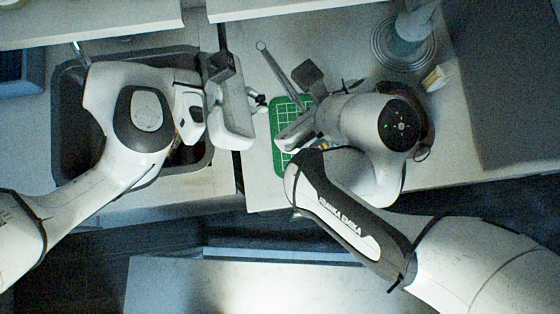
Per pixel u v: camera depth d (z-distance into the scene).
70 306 1.684
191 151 1.073
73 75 0.997
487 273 0.302
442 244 0.336
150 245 1.739
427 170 0.892
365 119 0.476
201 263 0.909
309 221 1.754
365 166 0.504
